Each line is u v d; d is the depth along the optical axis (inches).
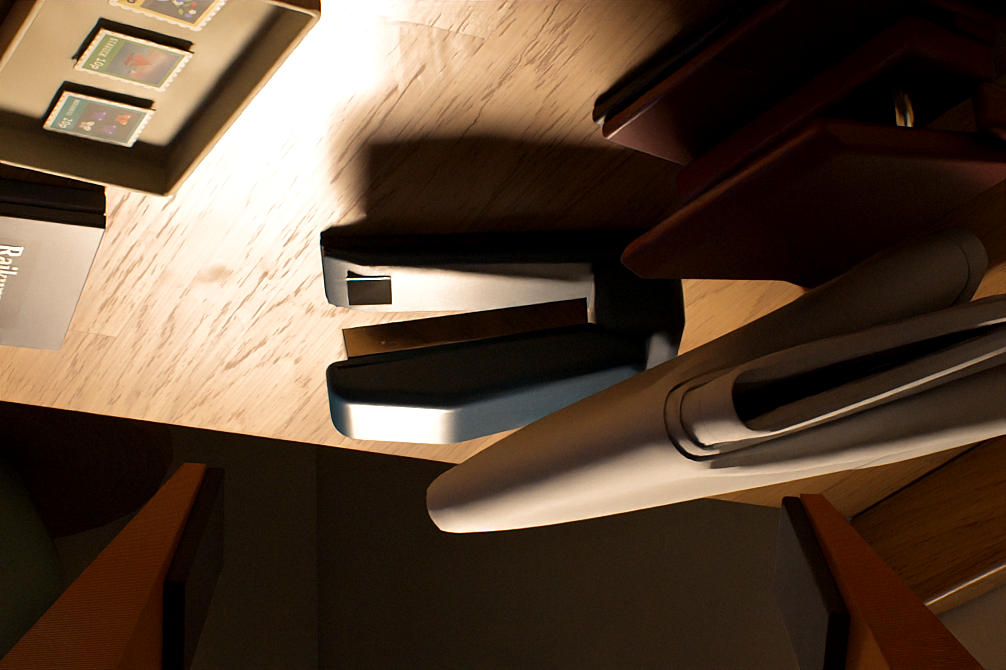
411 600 61.50
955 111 26.56
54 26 23.72
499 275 29.17
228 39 24.12
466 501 25.59
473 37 24.52
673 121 25.55
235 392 33.52
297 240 28.92
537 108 26.04
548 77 25.39
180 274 29.69
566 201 28.25
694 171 25.90
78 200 27.18
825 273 26.24
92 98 24.98
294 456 70.57
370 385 27.96
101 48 24.02
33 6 22.61
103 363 32.29
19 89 24.88
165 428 49.59
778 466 25.07
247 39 24.14
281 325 31.35
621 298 28.60
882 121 24.39
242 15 23.69
